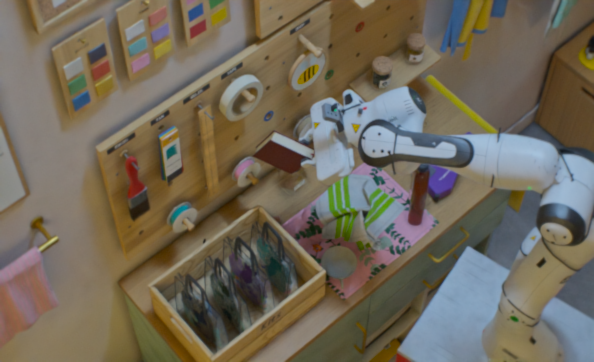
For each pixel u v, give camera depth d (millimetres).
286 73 2383
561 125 3848
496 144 1966
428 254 2667
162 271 2523
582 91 3658
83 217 2230
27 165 1978
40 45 1792
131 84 2055
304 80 2397
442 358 2498
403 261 2545
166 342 2419
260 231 2560
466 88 3312
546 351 2424
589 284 3542
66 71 1857
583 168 1959
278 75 2364
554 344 2445
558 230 1912
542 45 3562
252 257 2294
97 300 2499
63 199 2135
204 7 2033
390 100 2122
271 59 2299
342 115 2255
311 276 2440
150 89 2112
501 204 2858
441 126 2805
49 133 1966
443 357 2499
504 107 3680
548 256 2097
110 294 2526
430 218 2622
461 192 2672
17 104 1846
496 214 2885
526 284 2160
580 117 3727
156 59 2035
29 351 2419
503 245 3639
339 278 2466
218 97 2244
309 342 2418
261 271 2515
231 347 2264
